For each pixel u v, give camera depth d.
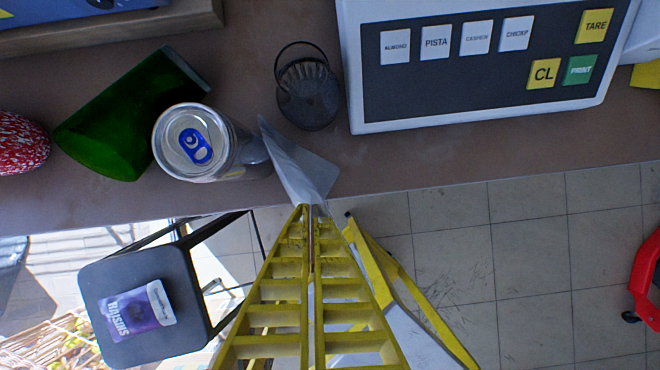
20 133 0.285
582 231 1.227
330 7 0.316
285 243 0.115
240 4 0.316
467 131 0.326
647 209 1.222
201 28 0.312
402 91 0.271
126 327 0.541
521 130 0.326
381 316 0.092
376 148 0.326
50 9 0.254
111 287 0.570
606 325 1.254
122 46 0.318
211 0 0.283
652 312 1.154
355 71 0.260
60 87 0.321
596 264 1.236
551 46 0.257
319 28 0.318
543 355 1.261
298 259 0.109
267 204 0.330
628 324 1.254
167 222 1.171
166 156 0.172
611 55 0.265
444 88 0.272
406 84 0.268
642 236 1.229
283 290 0.101
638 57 0.285
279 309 0.090
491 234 1.226
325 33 0.318
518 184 1.212
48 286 1.232
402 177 0.329
